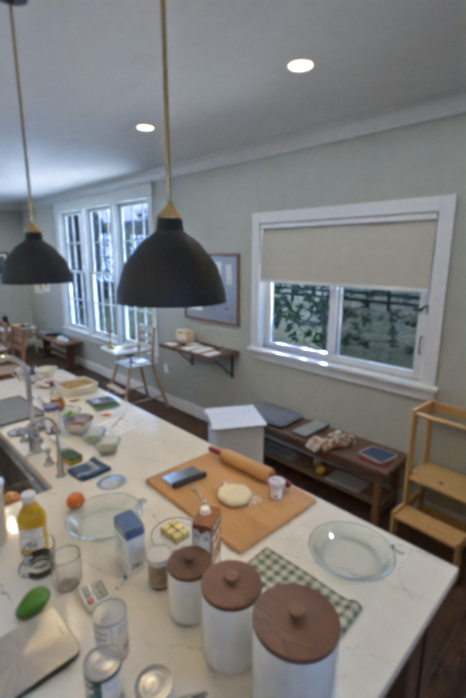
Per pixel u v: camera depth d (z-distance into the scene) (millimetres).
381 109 2569
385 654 940
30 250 1534
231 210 3757
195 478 1613
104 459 1828
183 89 2271
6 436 2056
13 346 5042
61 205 6344
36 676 863
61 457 1804
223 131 3044
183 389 4747
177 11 1542
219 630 862
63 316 7007
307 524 1391
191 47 1810
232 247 3820
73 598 1090
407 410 2832
